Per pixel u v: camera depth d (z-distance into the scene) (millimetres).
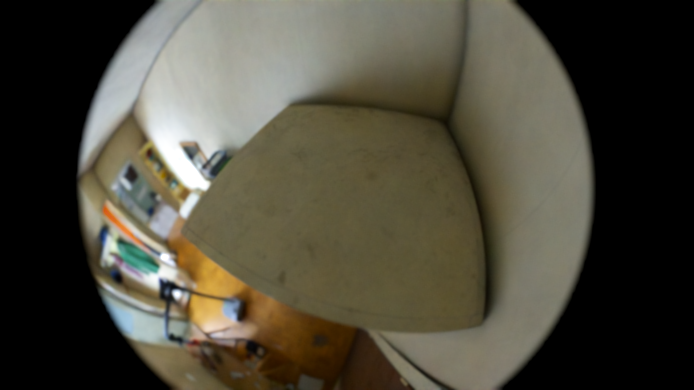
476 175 266
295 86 516
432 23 218
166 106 719
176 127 916
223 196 291
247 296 1749
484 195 228
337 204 263
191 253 2115
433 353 173
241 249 217
